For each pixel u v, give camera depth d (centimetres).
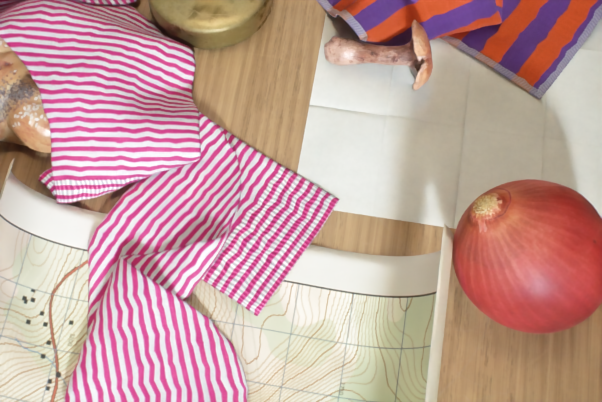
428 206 48.3
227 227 46.3
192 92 51.3
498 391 44.4
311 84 51.4
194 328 45.0
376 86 51.3
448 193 48.6
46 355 45.1
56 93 47.9
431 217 48.1
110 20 50.5
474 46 52.0
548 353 45.1
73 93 47.8
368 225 48.0
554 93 51.0
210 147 49.1
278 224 47.5
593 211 41.8
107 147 47.2
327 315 45.9
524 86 51.1
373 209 48.3
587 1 52.0
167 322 44.8
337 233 47.8
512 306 40.7
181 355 44.5
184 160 47.7
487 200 40.7
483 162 49.4
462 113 50.6
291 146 49.9
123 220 47.3
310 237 47.3
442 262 41.0
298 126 50.4
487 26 52.5
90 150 47.3
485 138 49.9
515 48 51.8
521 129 50.2
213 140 49.2
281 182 48.7
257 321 45.6
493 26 52.5
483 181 48.9
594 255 40.4
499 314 41.6
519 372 44.8
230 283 46.1
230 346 44.8
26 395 44.2
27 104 47.8
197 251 45.6
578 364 44.9
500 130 50.1
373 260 47.0
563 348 45.2
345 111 50.7
